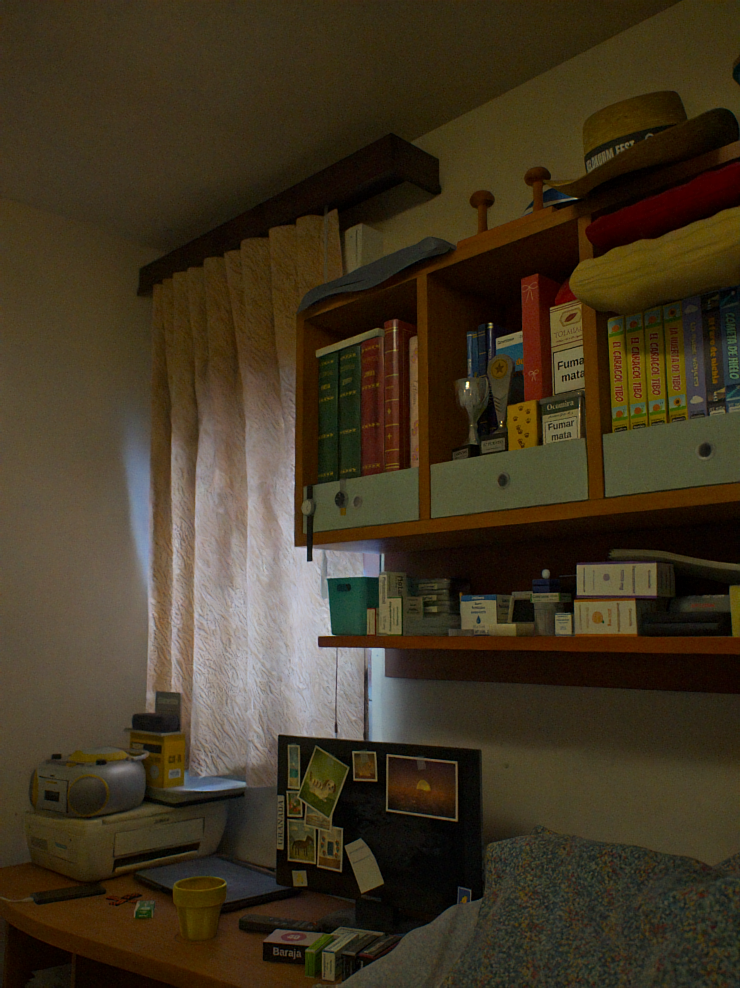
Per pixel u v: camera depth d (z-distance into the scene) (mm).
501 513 1581
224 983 1510
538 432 1591
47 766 2192
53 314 2587
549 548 1797
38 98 2053
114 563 2638
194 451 2531
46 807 2162
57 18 1786
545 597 1592
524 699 1824
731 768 1516
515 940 1315
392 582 1853
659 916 1208
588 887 1350
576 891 1356
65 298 2620
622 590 1467
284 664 2191
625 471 1420
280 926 1739
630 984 1175
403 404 1860
